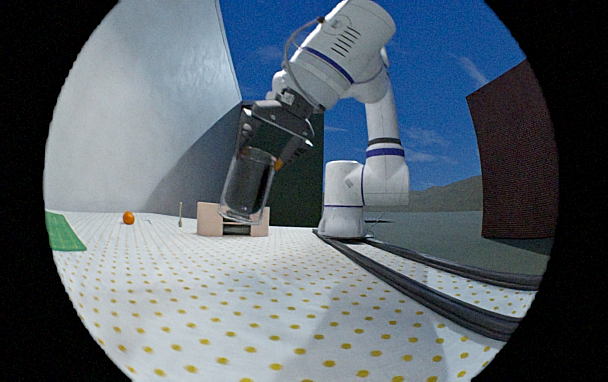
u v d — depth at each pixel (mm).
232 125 3589
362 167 693
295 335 142
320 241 706
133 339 59
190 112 1696
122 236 334
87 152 436
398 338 119
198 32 1285
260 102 258
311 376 83
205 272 280
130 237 353
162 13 603
